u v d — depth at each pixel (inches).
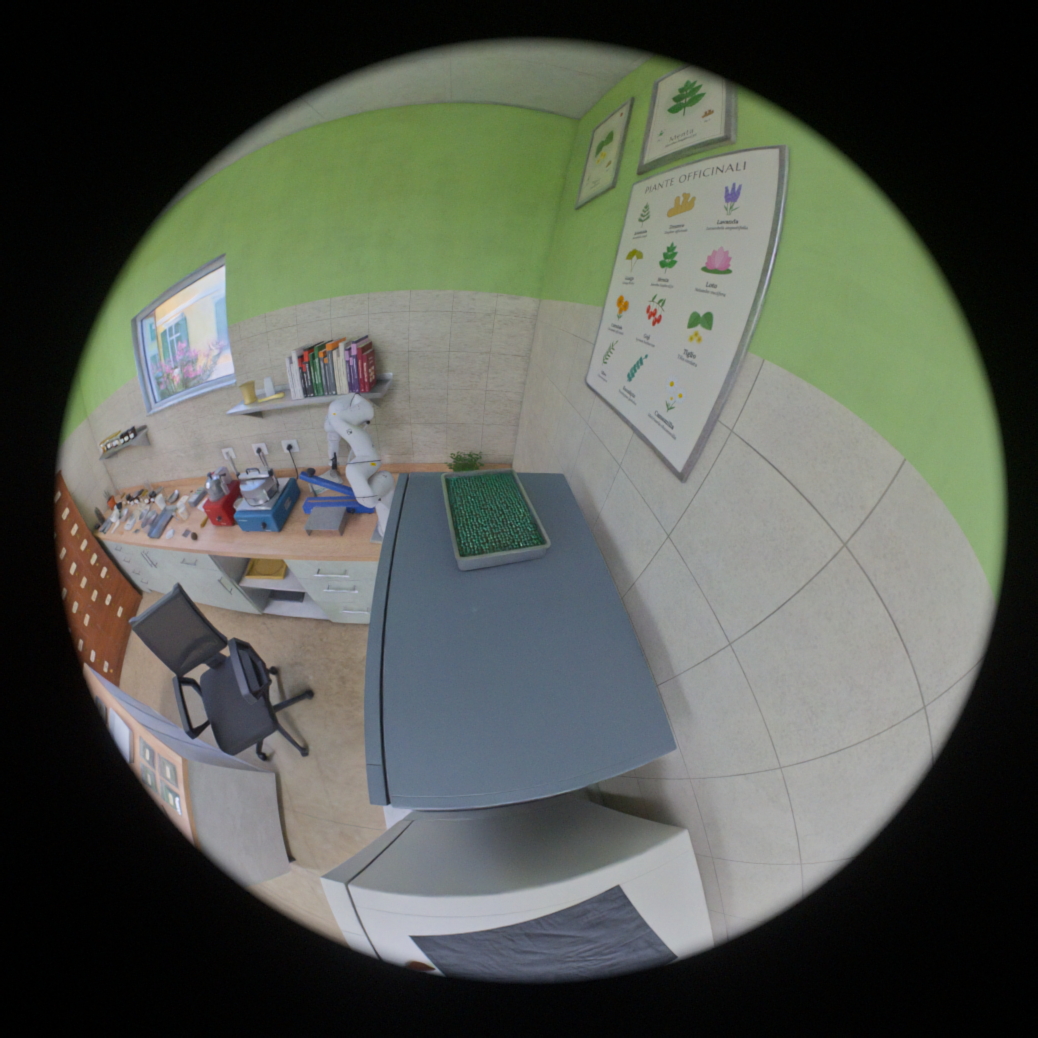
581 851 7.49
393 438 55.79
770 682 8.21
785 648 7.95
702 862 5.51
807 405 7.17
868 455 4.80
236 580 43.21
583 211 22.10
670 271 12.66
